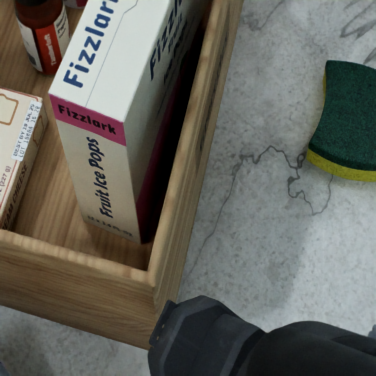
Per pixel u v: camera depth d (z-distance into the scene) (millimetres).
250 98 739
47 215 685
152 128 607
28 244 541
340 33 766
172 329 395
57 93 531
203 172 692
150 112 586
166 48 585
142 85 544
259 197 697
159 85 593
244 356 363
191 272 670
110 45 546
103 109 525
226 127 727
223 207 694
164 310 410
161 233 542
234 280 666
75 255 537
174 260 601
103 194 624
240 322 376
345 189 699
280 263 672
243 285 665
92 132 551
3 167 668
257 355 279
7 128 684
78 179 620
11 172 666
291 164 710
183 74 665
